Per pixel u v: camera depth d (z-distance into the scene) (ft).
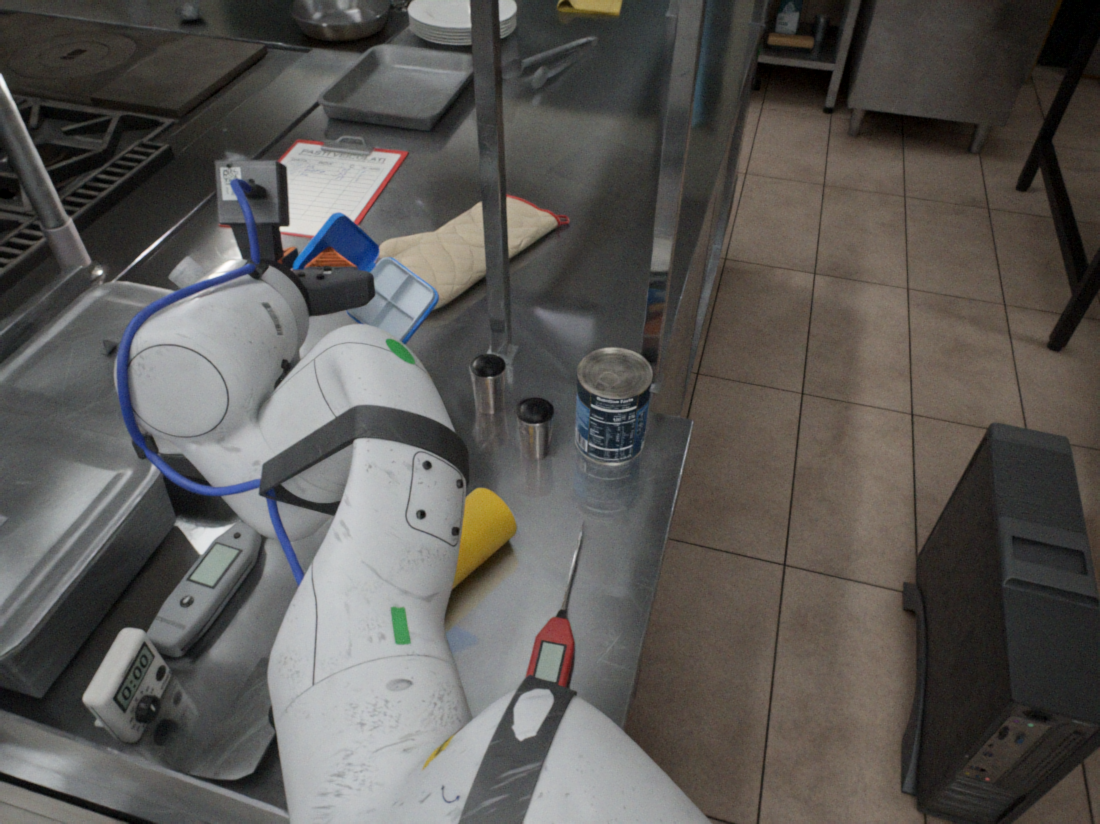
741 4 7.159
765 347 8.378
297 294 1.775
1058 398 7.893
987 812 4.908
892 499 6.985
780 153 11.296
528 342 3.903
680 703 5.679
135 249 4.383
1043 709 4.058
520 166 5.097
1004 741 4.358
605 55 6.336
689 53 2.640
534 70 6.122
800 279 9.219
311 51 6.283
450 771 0.938
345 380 1.384
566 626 2.690
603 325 4.001
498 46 2.846
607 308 4.096
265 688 2.543
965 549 5.308
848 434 7.521
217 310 1.482
